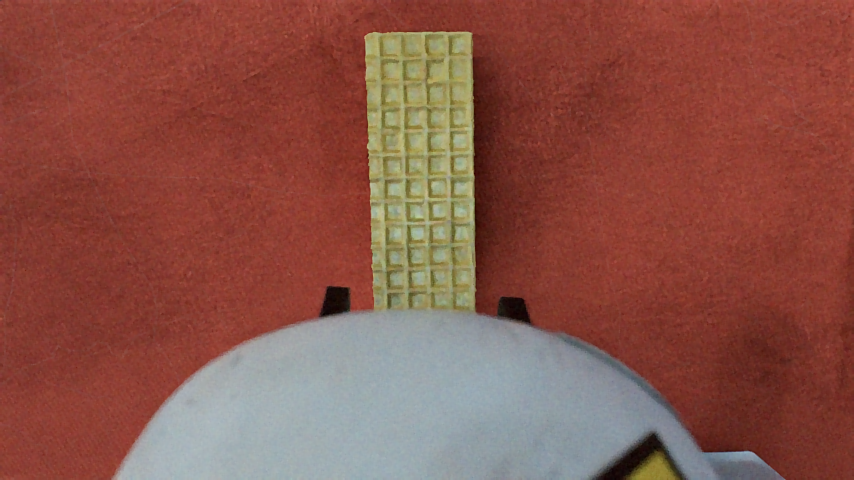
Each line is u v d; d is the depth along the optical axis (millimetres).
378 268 142
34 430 170
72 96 159
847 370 175
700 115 164
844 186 168
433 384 57
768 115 165
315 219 165
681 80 163
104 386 169
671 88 163
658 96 163
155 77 159
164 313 167
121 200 163
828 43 163
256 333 169
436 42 137
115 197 163
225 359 70
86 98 159
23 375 168
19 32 156
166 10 157
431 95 138
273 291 167
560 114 163
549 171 165
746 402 176
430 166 140
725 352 174
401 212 141
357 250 166
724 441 177
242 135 161
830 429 178
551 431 54
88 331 167
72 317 167
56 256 164
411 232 142
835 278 172
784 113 165
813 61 163
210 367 70
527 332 71
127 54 158
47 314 166
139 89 159
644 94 163
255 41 158
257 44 159
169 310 167
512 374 60
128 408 170
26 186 162
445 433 52
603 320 171
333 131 162
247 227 165
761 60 163
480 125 163
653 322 172
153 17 157
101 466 172
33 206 162
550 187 166
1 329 166
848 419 177
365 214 165
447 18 159
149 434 64
